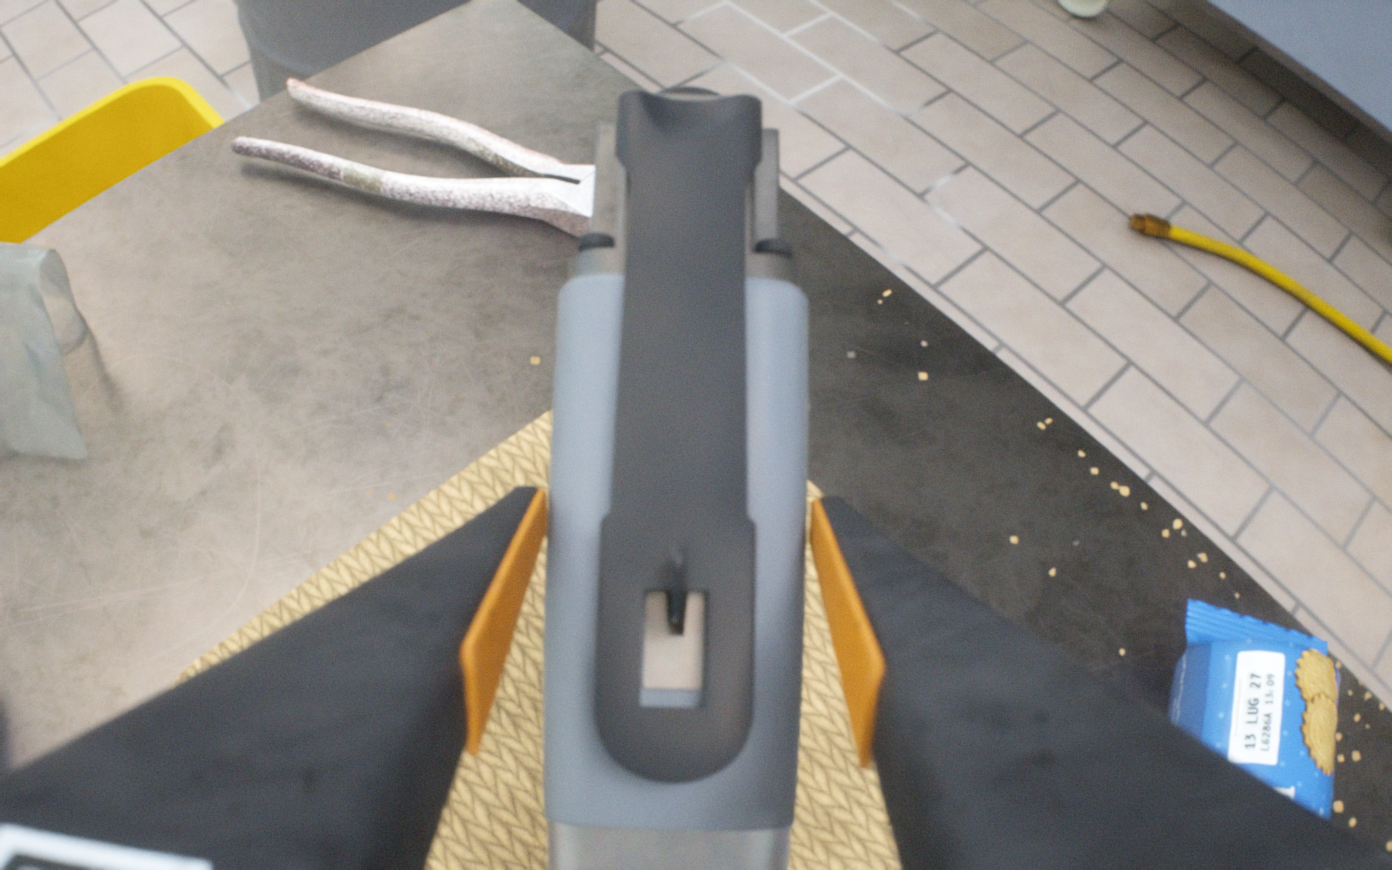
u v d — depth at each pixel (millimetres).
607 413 167
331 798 80
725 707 149
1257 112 1776
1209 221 1589
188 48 1617
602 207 186
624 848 159
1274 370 1437
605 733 147
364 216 438
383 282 420
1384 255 1611
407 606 120
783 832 162
